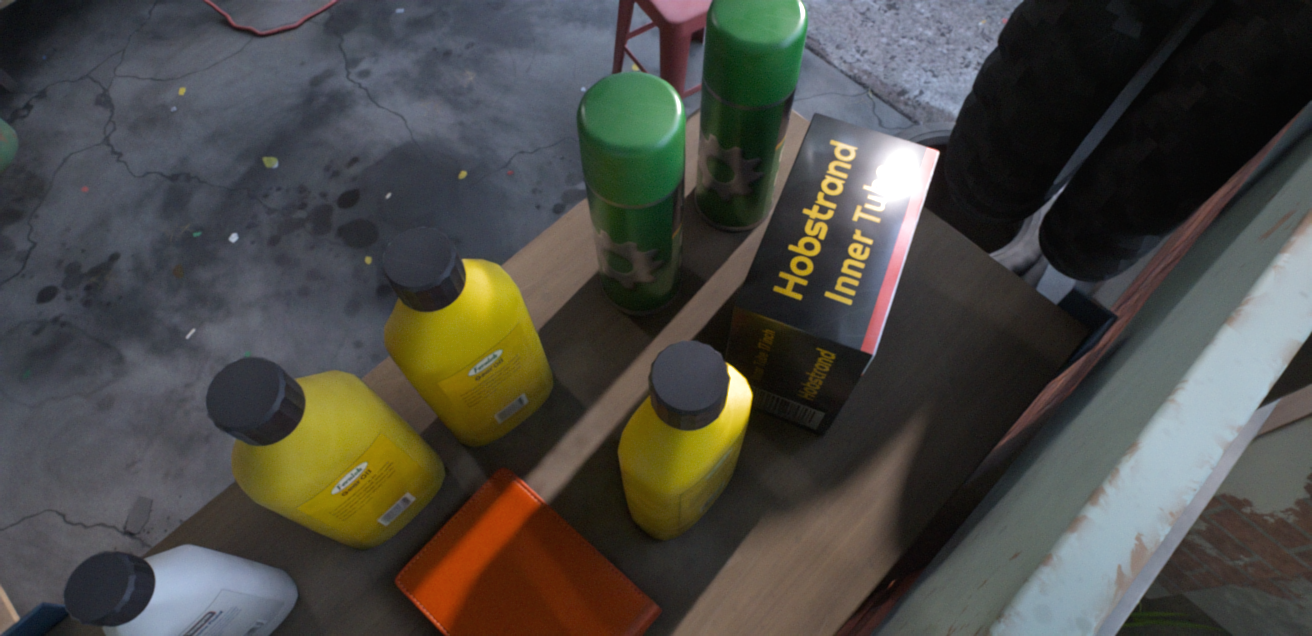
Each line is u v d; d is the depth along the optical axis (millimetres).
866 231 363
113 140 2458
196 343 2146
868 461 438
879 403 453
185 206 2345
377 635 401
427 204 2335
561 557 406
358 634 402
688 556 417
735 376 326
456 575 402
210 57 2605
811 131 388
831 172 378
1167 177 518
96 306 2200
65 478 1985
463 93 2520
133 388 2090
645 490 325
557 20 2654
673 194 378
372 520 386
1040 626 242
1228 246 404
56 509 1951
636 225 387
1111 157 540
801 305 347
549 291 487
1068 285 2191
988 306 479
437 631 402
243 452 304
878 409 451
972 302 480
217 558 343
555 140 2432
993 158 597
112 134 2469
